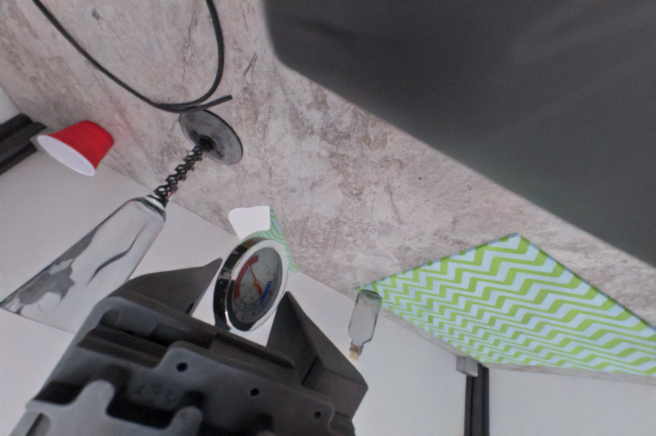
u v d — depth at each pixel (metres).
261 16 0.175
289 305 0.154
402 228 0.298
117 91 0.279
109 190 0.414
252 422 0.076
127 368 0.067
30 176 0.380
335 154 0.247
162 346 0.077
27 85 0.324
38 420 0.075
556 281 0.275
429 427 0.495
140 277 0.091
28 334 0.326
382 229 0.312
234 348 0.084
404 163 0.228
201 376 0.071
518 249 0.257
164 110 0.265
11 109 0.367
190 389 0.071
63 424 0.060
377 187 0.262
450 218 0.261
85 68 0.268
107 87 0.279
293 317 0.142
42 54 0.274
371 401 0.466
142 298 0.080
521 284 0.298
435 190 0.240
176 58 0.222
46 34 0.251
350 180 0.267
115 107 0.301
